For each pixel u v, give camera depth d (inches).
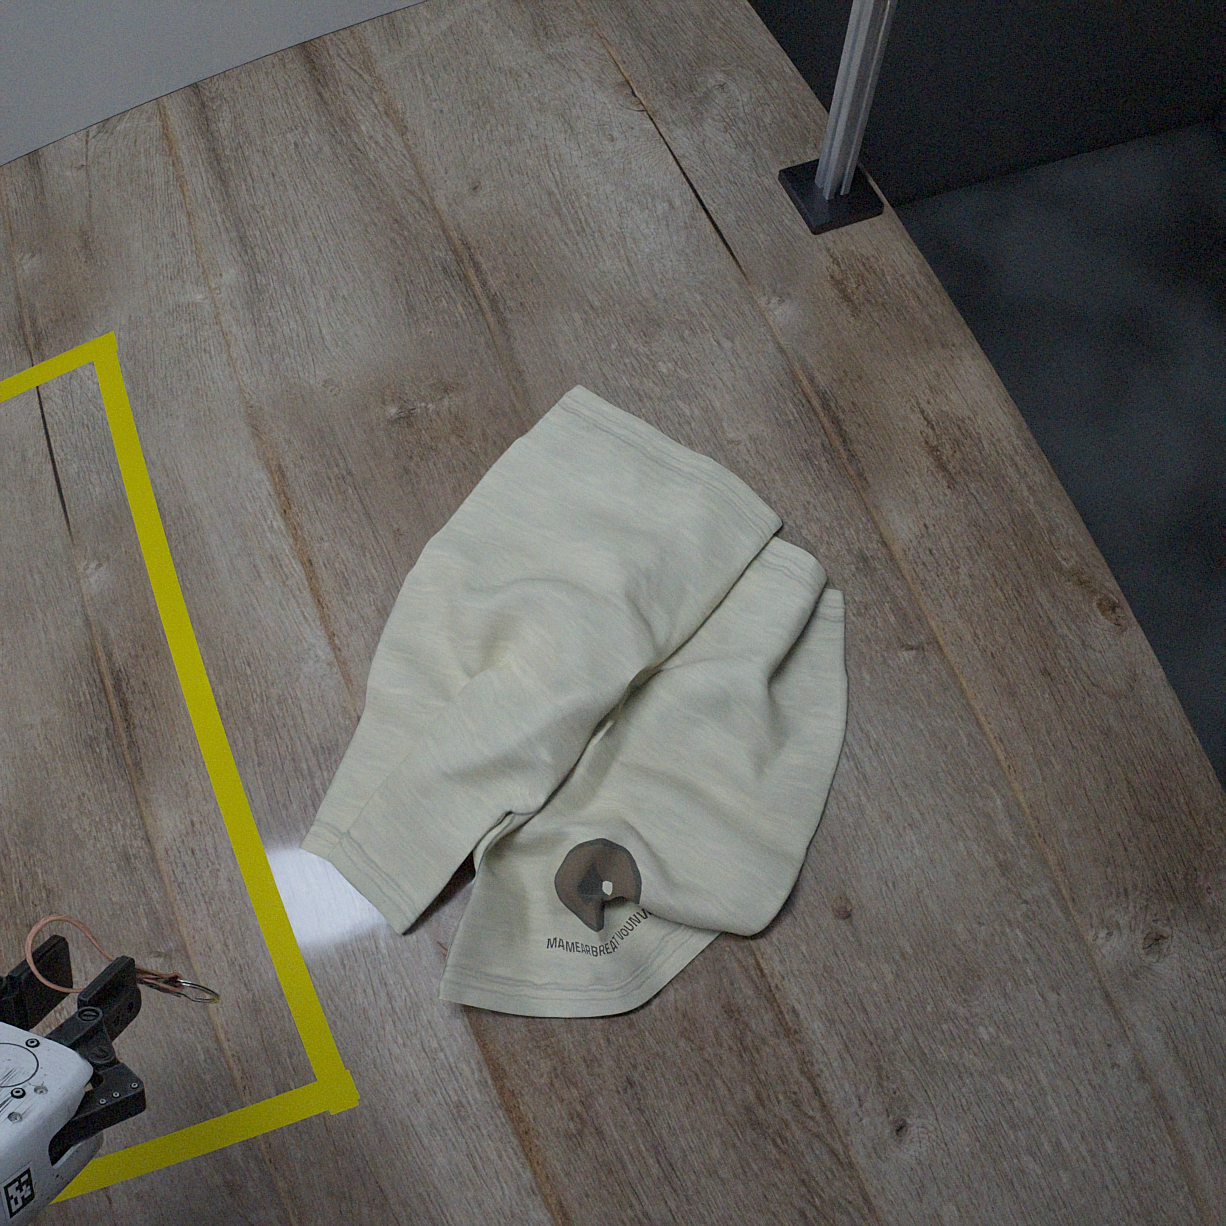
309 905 27.47
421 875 26.89
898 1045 26.29
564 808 27.25
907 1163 25.42
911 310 32.28
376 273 32.85
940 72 61.67
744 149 34.10
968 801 28.04
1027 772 28.23
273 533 30.41
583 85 34.98
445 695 28.57
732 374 31.67
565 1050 26.39
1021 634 29.33
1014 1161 25.34
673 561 28.89
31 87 32.41
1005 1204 25.02
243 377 31.88
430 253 33.03
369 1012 26.68
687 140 34.22
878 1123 25.73
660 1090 26.08
